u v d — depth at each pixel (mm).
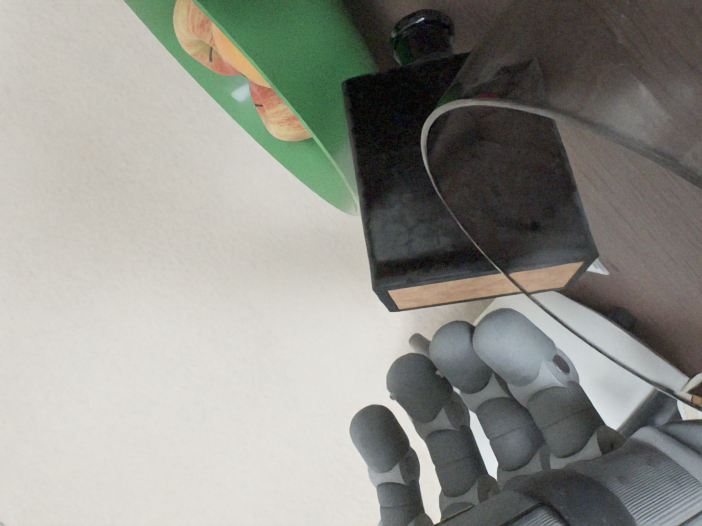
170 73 534
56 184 523
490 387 144
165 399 562
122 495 563
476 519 73
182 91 538
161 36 428
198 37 347
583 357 331
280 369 584
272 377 583
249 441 584
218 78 464
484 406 144
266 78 226
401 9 259
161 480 569
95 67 521
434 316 613
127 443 559
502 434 140
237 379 575
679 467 91
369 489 617
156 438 564
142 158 537
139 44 526
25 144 515
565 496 76
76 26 514
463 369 144
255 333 575
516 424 139
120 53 524
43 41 510
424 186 189
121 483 561
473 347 141
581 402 125
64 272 532
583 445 119
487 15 211
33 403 537
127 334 549
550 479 80
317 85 243
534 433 138
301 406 592
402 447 147
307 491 602
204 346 565
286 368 585
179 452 570
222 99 473
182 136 542
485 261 173
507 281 189
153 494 569
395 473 146
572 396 125
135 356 552
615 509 75
